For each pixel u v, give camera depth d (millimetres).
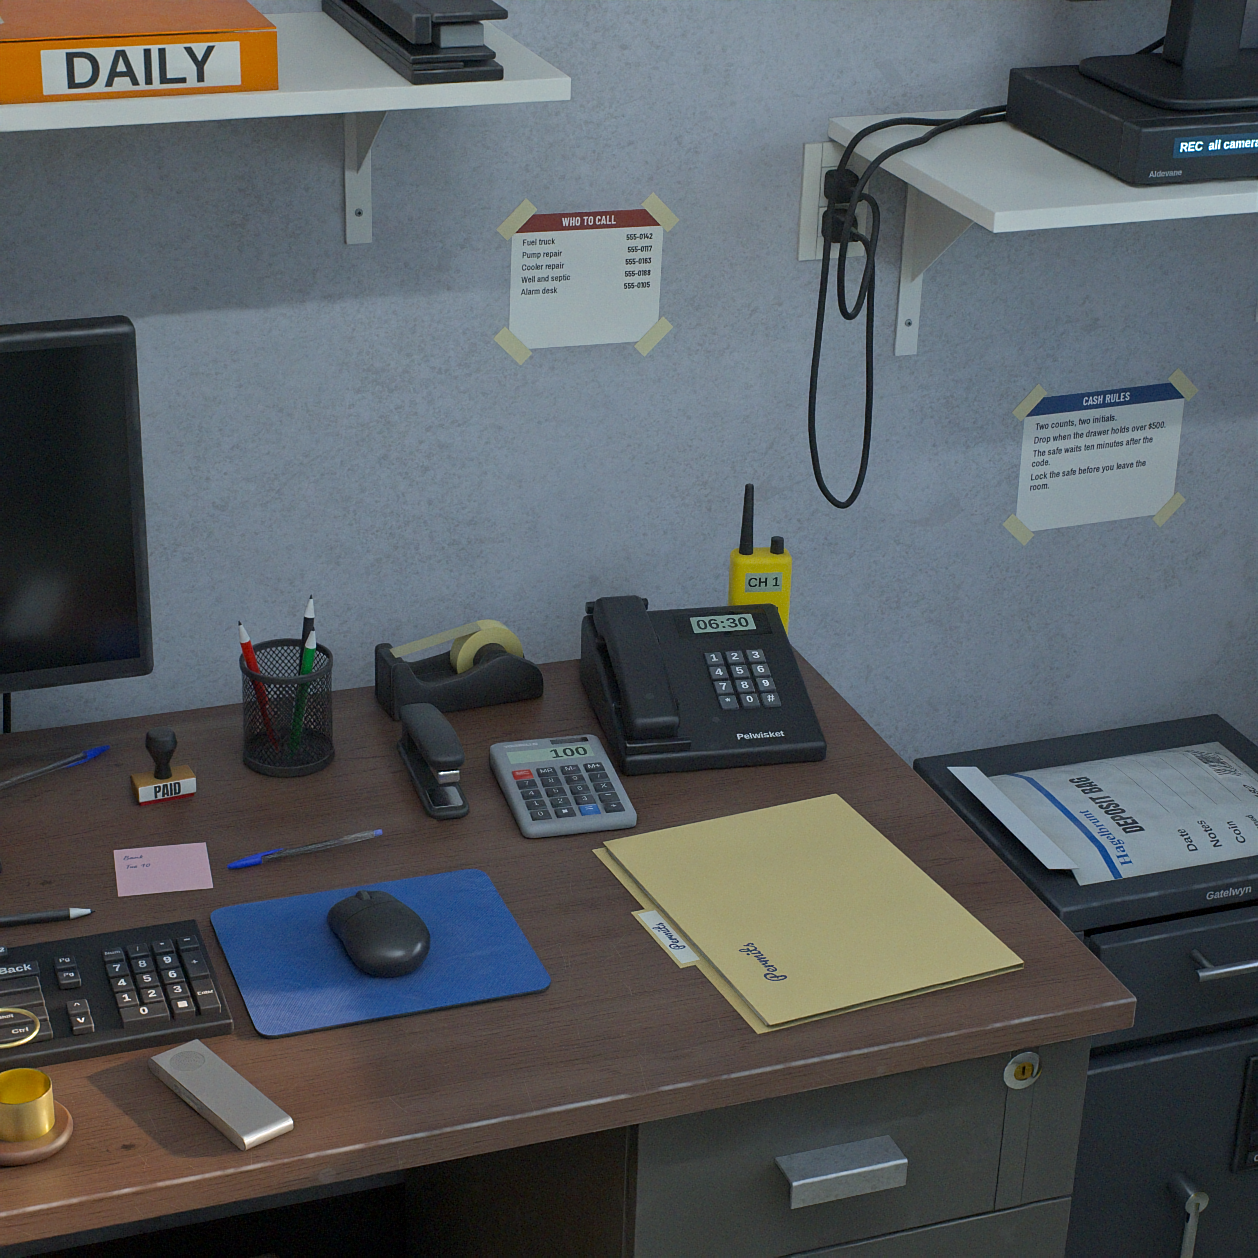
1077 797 2652
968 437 2634
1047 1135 2043
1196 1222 2631
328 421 2381
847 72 2418
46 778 2244
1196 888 2530
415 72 1973
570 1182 2076
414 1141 1790
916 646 2719
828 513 2613
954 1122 2002
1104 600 2781
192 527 2378
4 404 2007
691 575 2586
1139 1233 2663
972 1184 2036
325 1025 1901
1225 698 2898
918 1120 1988
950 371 2594
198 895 2072
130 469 2065
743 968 1985
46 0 1995
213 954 1993
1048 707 2815
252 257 2291
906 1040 1913
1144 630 2817
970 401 2617
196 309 2293
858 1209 2005
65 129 2187
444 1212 2507
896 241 2511
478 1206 2375
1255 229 2651
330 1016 1912
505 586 2518
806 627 2661
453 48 2000
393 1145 1785
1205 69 2358
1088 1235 2638
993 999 1966
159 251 2259
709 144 2400
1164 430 2715
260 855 2115
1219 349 2697
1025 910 2088
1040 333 2612
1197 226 2625
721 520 2572
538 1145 2154
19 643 2093
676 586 2586
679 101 2372
